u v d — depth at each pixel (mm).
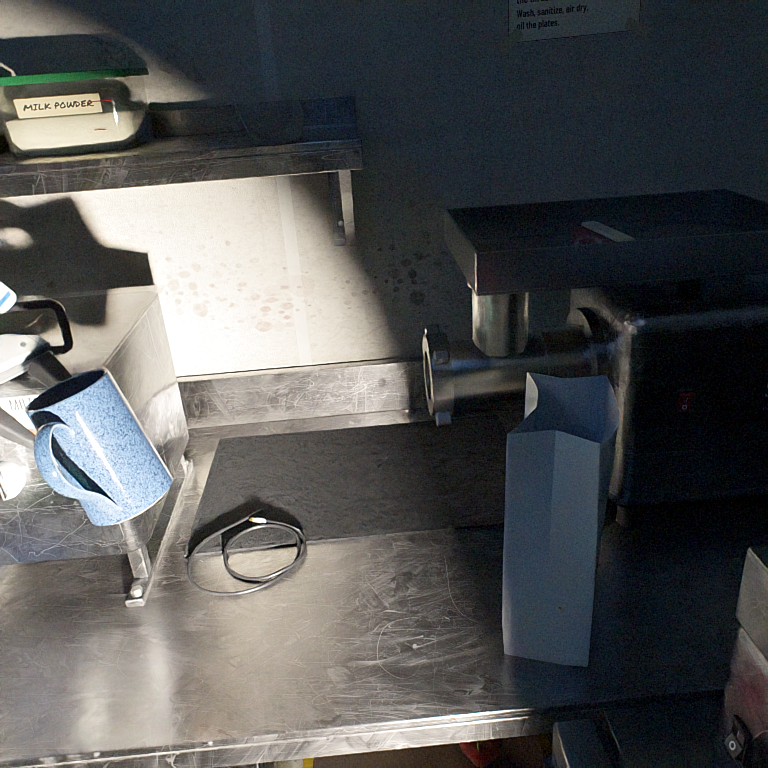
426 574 896
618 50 1097
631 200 990
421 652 779
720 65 1116
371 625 822
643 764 640
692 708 691
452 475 1093
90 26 1038
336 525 996
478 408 1301
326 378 1278
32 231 1159
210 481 1126
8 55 1048
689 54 1106
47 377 712
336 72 1086
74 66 1059
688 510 979
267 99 1096
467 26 1070
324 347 1280
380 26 1062
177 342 1258
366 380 1285
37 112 900
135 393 874
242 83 1084
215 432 1286
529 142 1148
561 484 667
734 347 830
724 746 567
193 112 1093
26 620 869
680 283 895
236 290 1224
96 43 1048
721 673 726
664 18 1082
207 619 849
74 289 1205
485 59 1091
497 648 777
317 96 1099
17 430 646
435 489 1062
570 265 769
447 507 1017
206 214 1165
